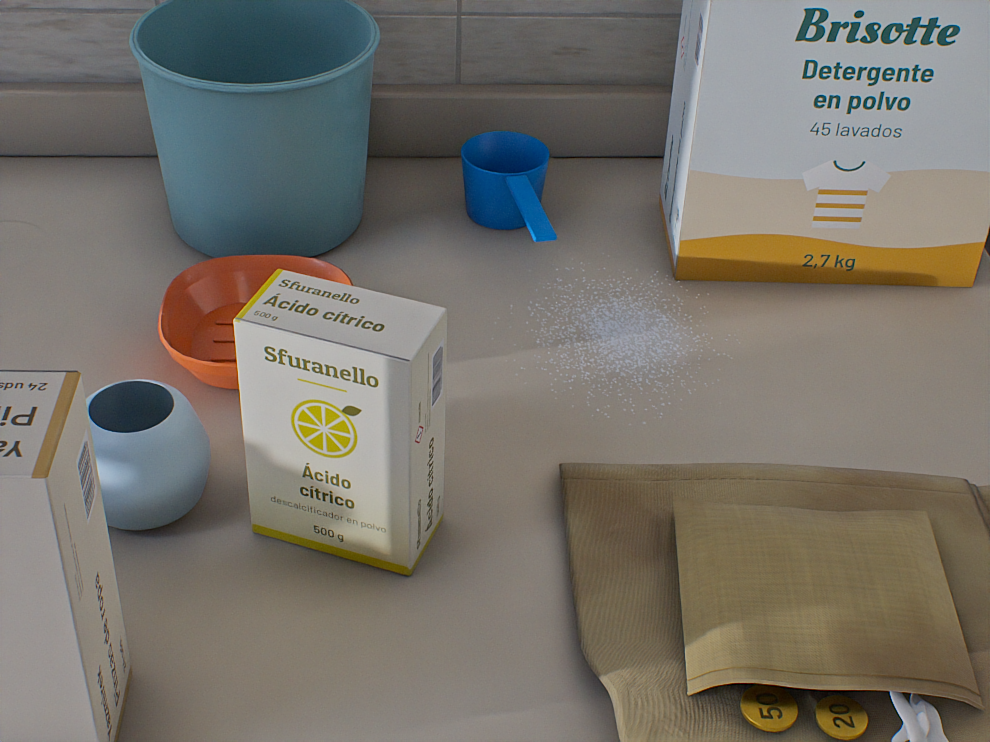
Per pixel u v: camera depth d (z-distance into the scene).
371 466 0.669
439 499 0.721
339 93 0.857
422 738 0.628
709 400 0.822
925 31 0.818
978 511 0.736
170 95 0.845
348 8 0.922
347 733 0.628
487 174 0.929
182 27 0.926
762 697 0.619
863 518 0.712
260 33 0.954
